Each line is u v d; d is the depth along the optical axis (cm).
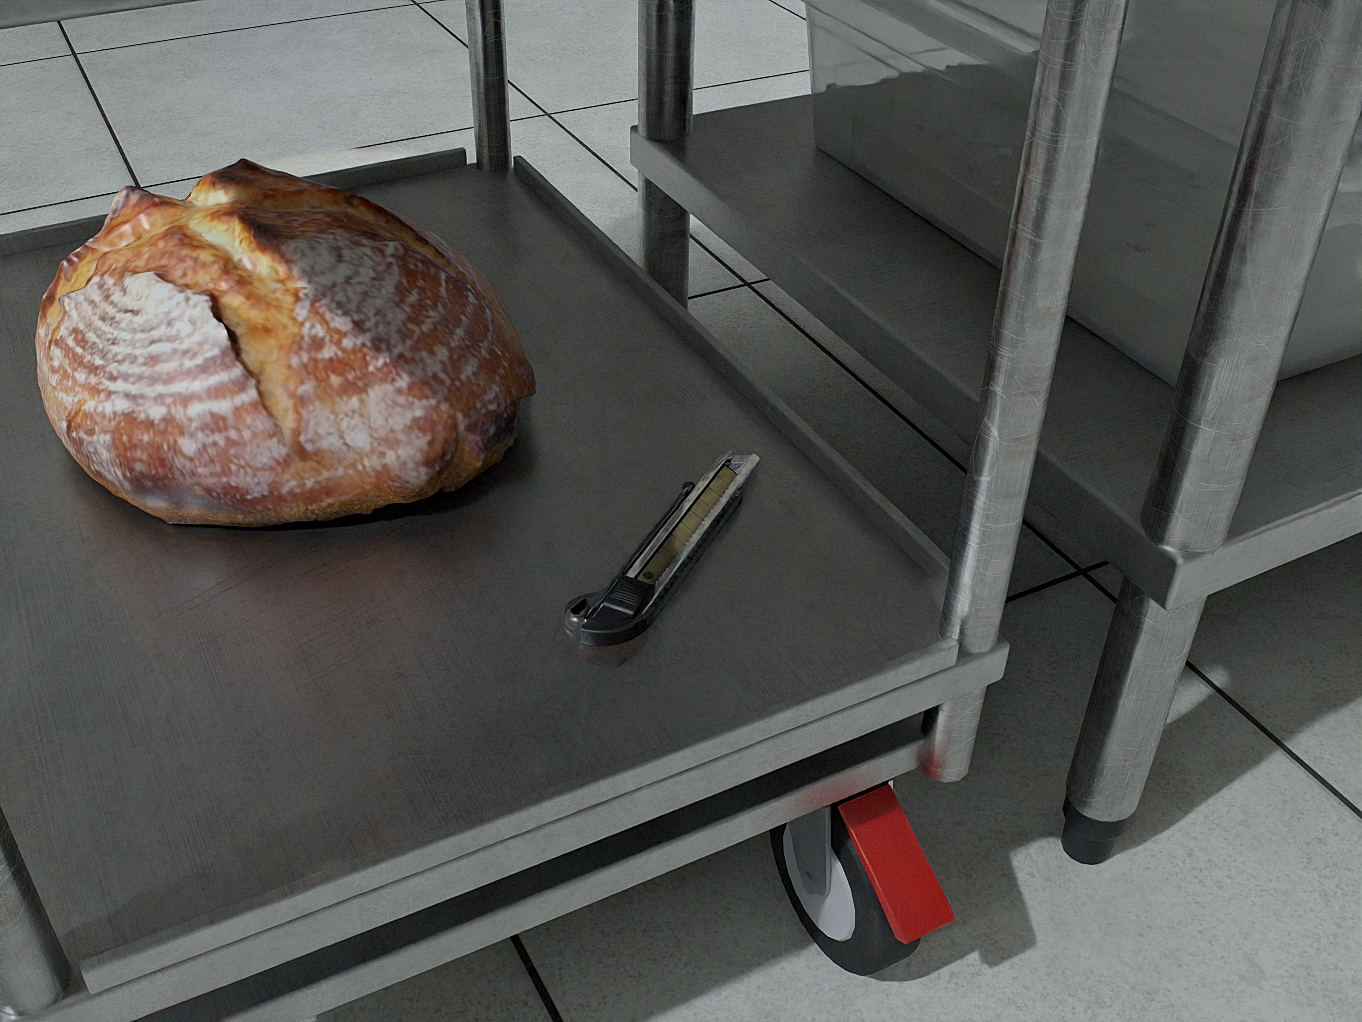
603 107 157.6
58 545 61.1
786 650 56.9
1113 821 70.4
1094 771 68.6
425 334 61.9
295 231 61.9
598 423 69.9
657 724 53.4
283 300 60.0
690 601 59.2
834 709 53.9
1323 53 46.3
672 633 57.5
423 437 61.1
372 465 60.6
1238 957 68.6
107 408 59.6
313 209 64.7
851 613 58.8
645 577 59.5
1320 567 93.8
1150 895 71.6
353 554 61.1
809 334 117.3
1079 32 41.6
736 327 118.0
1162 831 75.1
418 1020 64.9
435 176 93.4
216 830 48.7
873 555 61.9
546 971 67.3
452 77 164.4
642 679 55.3
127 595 58.6
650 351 75.6
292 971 51.0
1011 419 50.1
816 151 93.2
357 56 169.8
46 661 55.2
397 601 58.7
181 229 62.2
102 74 163.8
